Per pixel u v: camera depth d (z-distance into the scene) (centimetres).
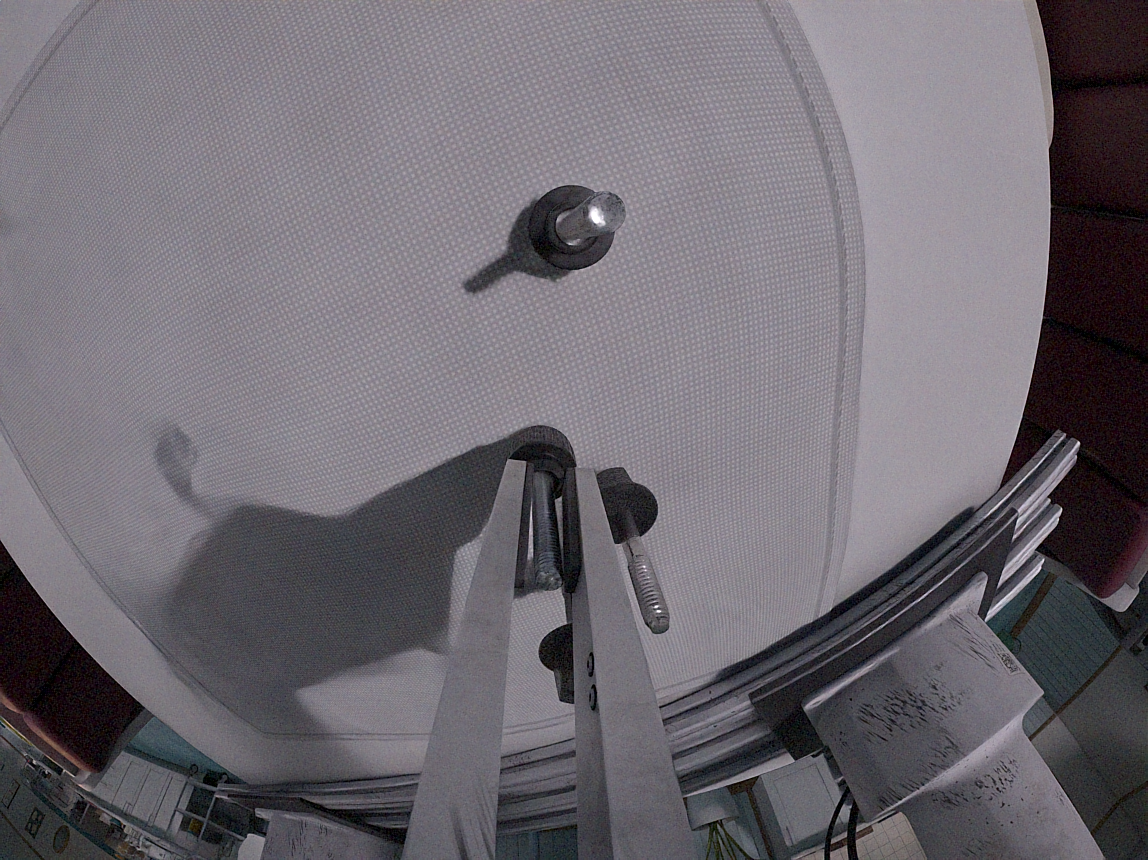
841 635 17.4
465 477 12.3
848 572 16.6
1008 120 7.7
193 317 9.2
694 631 16.8
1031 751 8.2
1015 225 9.7
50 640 30.7
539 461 10.6
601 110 8.3
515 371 11.0
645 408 11.8
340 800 22.8
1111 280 22.9
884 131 8.5
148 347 9.3
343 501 12.4
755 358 11.4
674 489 13.2
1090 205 23.0
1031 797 6.3
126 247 7.8
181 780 204.7
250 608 14.4
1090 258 25.6
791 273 10.4
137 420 10.3
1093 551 29.5
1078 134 19.7
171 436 10.7
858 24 6.9
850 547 15.8
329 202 8.6
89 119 5.5
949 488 15.2
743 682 18.4
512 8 6.9
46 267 7.1
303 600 14.3
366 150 8.2
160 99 6.1
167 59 5.5
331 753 21.7
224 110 6.9
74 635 16.3
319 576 13.7
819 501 14.1
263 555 13.2
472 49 7.3
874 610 17.2
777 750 22.7
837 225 9.8
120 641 16.1
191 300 9.0
